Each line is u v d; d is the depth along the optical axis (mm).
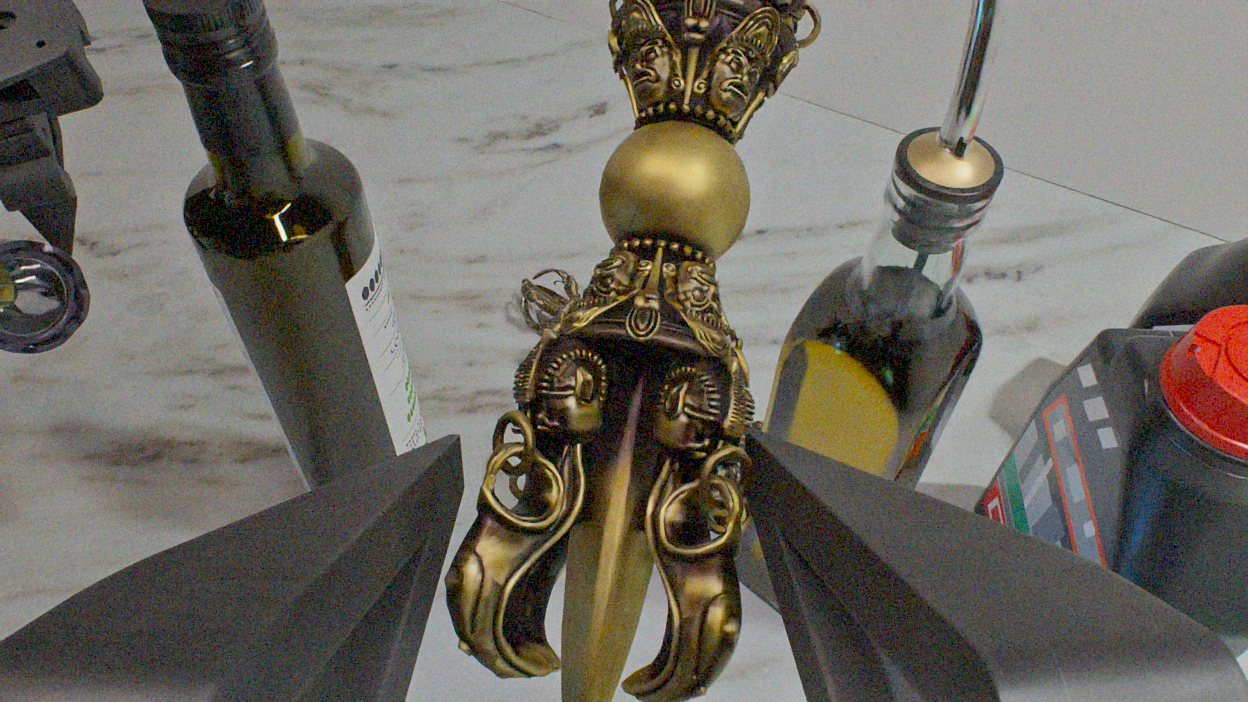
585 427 136
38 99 283
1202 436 320
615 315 141
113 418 532
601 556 138
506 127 706
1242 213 627
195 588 84
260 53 272
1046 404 418
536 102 727
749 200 158
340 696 109
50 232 341
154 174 664
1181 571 340
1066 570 87
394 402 392
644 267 148
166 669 70
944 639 78
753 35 157
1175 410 326
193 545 94
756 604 470
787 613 126
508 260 618
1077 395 390
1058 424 406
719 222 152
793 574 123
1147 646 72
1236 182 615
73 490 502
